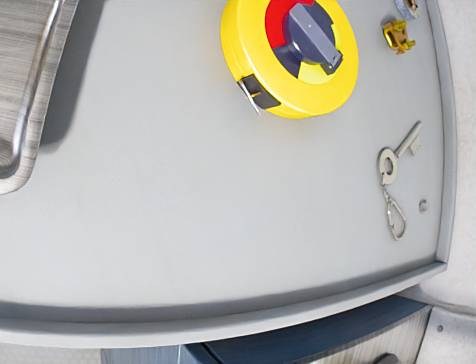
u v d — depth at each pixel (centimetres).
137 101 22.1
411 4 32.8
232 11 22.5
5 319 17.8
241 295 24.0
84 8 21.1
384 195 29.5
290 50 23.0
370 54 30.2
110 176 21.3
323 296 26.7
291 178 25.8
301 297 25.9
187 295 22.6
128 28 22.1
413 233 31.8
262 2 22.5
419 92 33.3
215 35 24.2
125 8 22.1
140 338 19.3
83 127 20.9
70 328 18.7
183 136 23.0
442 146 34.9
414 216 31.9
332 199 27.2
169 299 22.1
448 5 33.4
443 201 34.2
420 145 31.9
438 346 28.5
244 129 24.6
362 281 28.5
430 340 30.1
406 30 32.4
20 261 19.1
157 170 22.3
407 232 31.3
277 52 22.6
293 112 23.8
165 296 22.1
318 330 31.5
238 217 24.1
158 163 22.4
